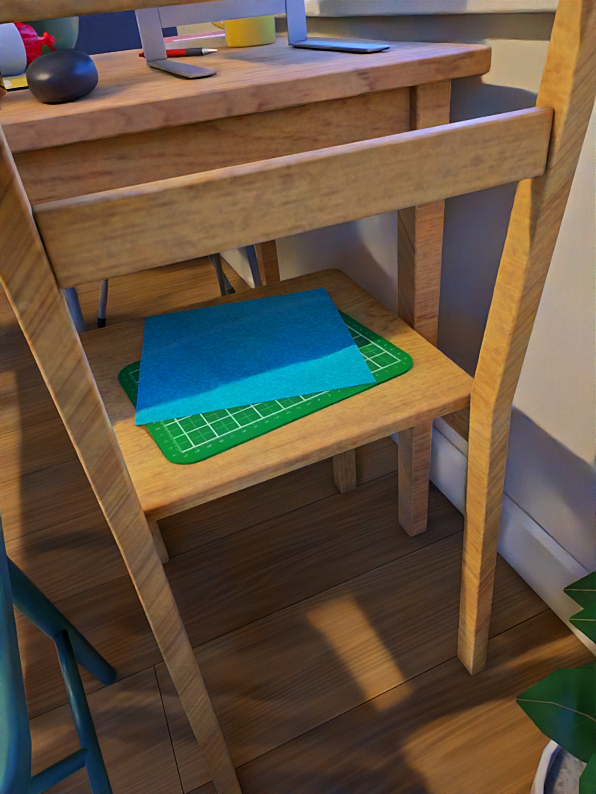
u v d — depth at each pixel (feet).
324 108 1.930
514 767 2.341
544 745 2.398
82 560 3.429
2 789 1.079
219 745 2.111
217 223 1.102
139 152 1.769
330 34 3.282
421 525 3.331
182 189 1.044
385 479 3.762
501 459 1.999
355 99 1.957
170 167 1.827
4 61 2.425
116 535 1.480
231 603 3.094
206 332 2.472
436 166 1.233
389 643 2.828
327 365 2.157
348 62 1.889
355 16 2.995
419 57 1.829
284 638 2.899
